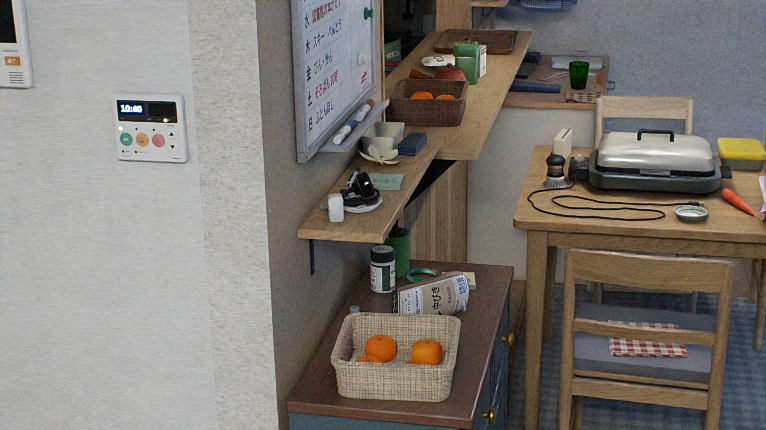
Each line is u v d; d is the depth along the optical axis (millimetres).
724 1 4935
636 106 4194
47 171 1993
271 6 1888
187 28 1844
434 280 2331
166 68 1876
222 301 2005
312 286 2256
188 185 1941
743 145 3620
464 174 4406
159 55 1871
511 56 3836
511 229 4507
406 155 2565
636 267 2684
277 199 1986
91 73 1909
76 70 1913
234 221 1946
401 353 2222
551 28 5142
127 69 1892
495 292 2512
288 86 2012
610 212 3206
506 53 3856
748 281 4519
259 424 2078
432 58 3678
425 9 5237
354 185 2187
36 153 1986
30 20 1900
